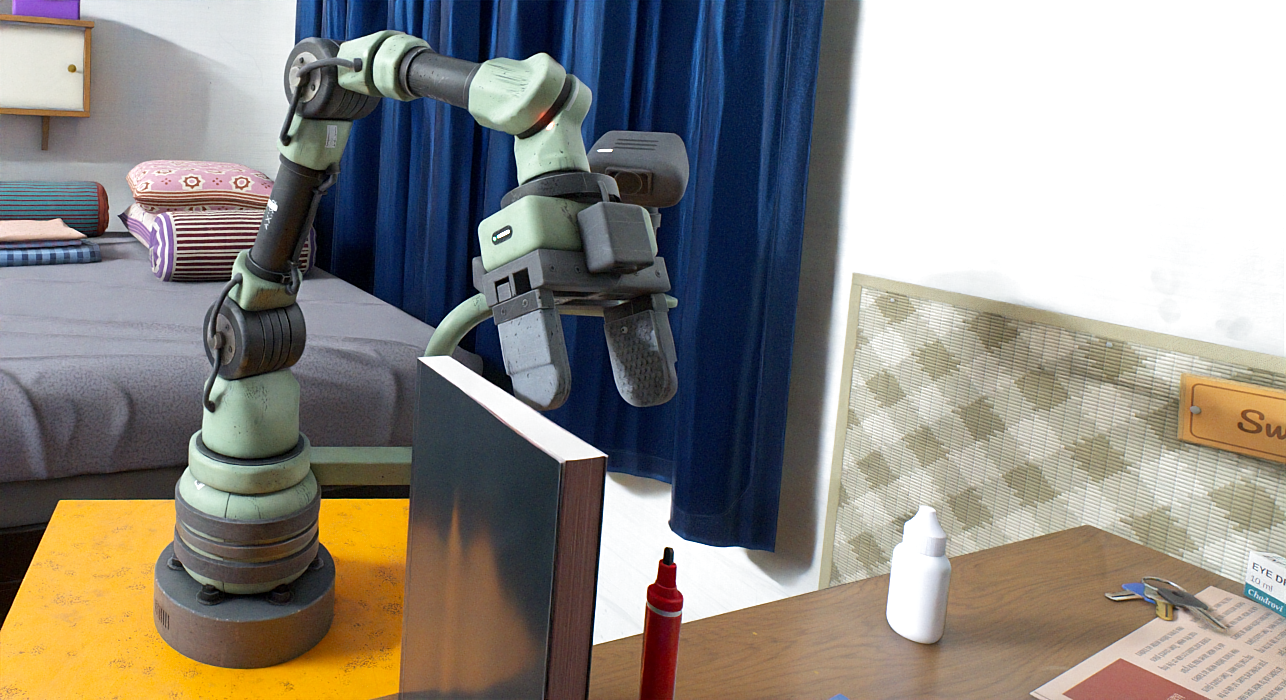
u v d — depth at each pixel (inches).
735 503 41.01
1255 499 26.53
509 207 18.31
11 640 28.84
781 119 39.23
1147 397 29.05
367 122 82.15
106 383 47.75
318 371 52.69
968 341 34.45
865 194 38.88
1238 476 26.90
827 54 40.73
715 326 40.52
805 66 38.95
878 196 38.30
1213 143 27.72
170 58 104.77
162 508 38.88
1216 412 27.09
